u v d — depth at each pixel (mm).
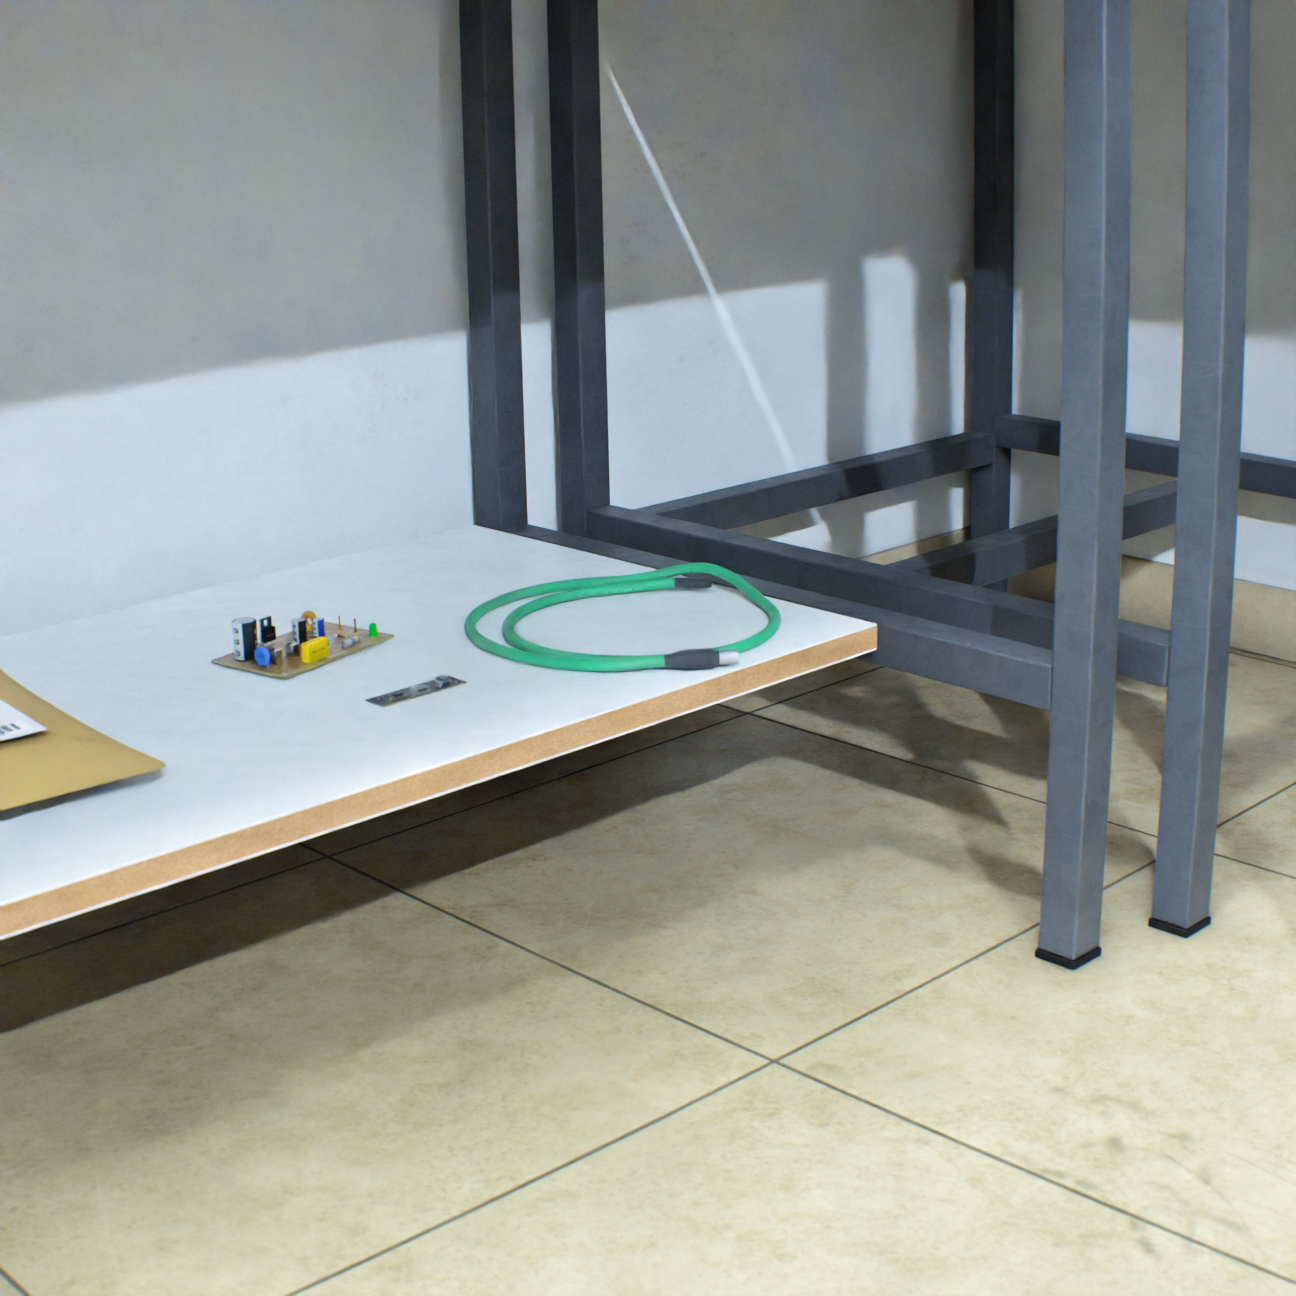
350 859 1503
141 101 1390
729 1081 1172
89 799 1071
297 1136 1118
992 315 2024
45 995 1287
